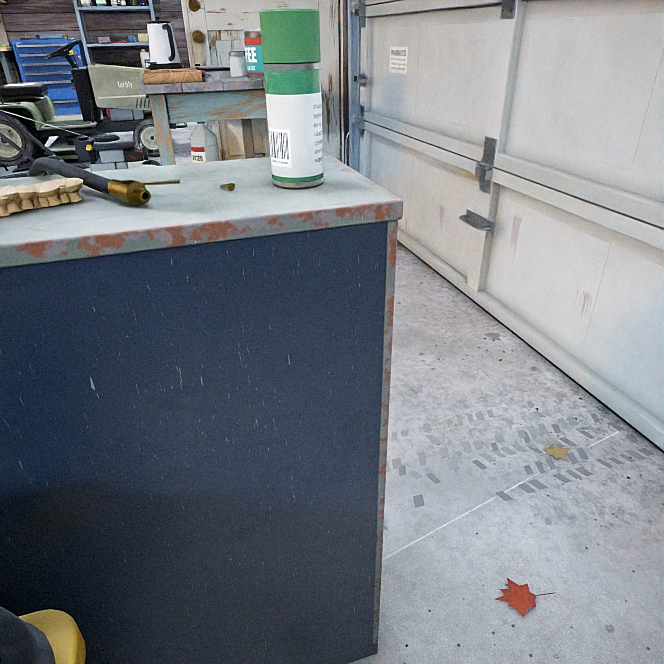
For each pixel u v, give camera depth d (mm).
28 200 477
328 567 733
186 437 548
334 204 480
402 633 925
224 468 585
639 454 1301
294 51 466
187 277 463
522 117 1636
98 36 6249
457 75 1944
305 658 832
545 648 897
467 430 1394
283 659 813
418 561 1050
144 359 489
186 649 725
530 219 1683
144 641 689
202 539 629
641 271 1307
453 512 1156
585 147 1412
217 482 592
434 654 892
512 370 1636
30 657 401
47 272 424
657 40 1161
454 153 2000
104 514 564
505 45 1604
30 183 576
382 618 949
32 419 484
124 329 468
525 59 1578
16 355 450
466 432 1387
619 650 892
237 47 2982
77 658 506
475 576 1019
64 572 587
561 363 1605
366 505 693
